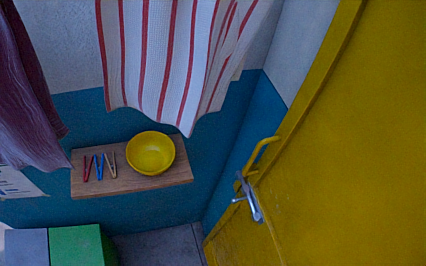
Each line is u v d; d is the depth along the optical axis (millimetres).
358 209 260
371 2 203
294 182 421
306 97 347
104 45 249
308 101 344
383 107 217
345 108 281
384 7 187
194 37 260
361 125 255
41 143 313
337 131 301
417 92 168
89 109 501
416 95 170
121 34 255
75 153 579
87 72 426
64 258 854
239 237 750
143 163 579
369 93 237
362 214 252
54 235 915
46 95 286
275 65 480
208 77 303
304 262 388
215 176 961
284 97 467
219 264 1080
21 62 231
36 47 351
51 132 306
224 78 333
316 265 348
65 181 716
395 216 195
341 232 291
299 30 382
